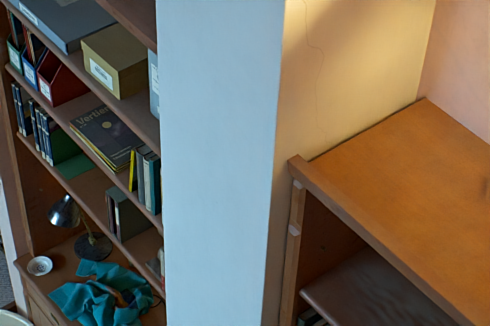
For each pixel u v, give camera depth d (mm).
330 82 2134
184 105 2400
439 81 2321
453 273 2006
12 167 3990
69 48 3120
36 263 4324
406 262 2006
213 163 2409
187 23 2213
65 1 3250
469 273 2007
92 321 4101
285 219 2355
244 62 2088
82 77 3070
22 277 4400
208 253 2665
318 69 2076
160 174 3007
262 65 2036
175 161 2581
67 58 3124
